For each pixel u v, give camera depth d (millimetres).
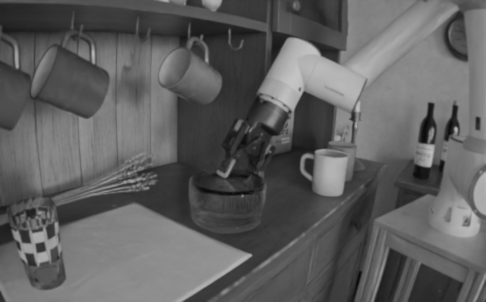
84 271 411
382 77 1506
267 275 534
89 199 659
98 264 433
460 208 627
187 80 545
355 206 878
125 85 776
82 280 390
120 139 797
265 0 692
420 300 1149
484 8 421
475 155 494
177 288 402
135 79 796
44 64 403
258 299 523
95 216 583
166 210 639
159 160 914
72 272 403
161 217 605
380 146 1578
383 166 1022
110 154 781
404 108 1465
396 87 1471
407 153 1493
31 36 553
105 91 423
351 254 1002
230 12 757
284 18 713
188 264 460
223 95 816
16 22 420
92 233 519
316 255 704
